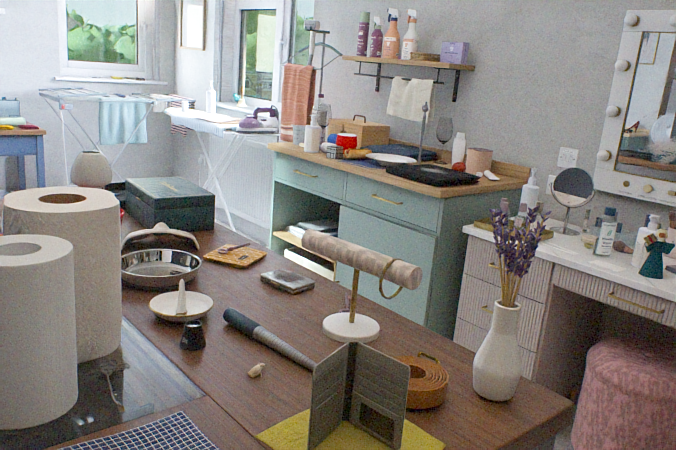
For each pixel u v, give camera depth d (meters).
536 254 2.138
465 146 2.867
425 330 1.065
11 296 0.661
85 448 0.680
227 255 1.338
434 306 2.495
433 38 3.059
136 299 1.090
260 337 0.955
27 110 4.612
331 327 1.014
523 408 0.841
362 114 3.519
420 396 0.801
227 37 4.780
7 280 0.655
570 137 2.557
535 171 2.438
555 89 2.585
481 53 2.850
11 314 0.666
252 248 1.432
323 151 2.989
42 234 0.794
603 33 2.404
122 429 0.721
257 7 4.515
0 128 3.990
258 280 1.232
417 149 3.059
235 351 0.932
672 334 2.275
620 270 1.973
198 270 1.259
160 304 1.052
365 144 3.195
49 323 0.694
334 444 0.726
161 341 0.943
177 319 0.991
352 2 3.480
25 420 0.705
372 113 3.454
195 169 5.184
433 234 2.417
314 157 2.885
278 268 1.312
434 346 1.006
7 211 0.801
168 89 5.302
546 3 2.574
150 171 5.388
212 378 0.849
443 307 2.540
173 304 1.067
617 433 2.003
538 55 2.628
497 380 0.835
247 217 4.441
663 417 1.934
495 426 0.792
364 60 3.174
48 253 0.699
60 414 0.735
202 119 3.926
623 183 2.360
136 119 4.681
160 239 1.440
